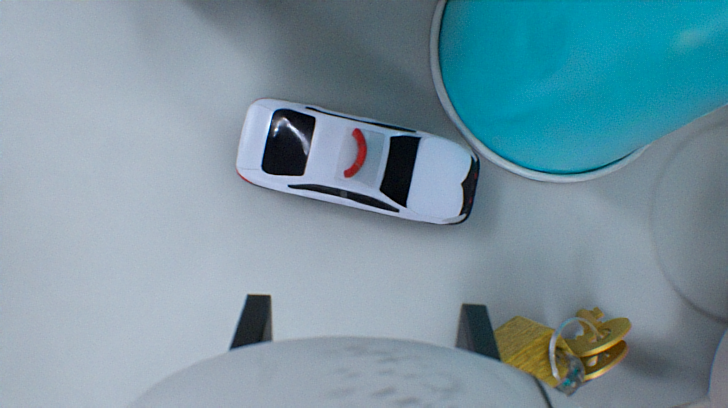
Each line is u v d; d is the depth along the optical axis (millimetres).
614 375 197
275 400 61
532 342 166
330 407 60
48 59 189
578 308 197
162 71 191
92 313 186
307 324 191
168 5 193
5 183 186
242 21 194
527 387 69
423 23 198
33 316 185
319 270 192
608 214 199
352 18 197
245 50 194
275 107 175
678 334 199
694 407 180
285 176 171
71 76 189
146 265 188
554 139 165
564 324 164
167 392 69
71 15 190
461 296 194
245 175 175
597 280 198
